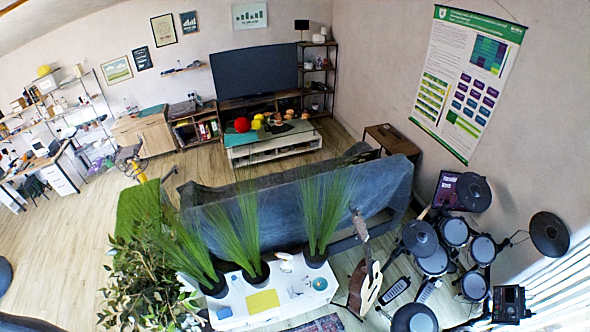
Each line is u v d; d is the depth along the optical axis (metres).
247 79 3.041
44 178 2.685
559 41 0.623
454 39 1.342
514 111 1.070
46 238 1.940
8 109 1.739
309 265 1.307
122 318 0.698
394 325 1.084
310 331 1.492
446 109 1.682
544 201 0.953
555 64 0.695
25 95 1.703
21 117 1.924
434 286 1.546
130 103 2.749
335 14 2.832
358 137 3.316
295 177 2.152
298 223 1.440
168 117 2.964
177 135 3.000
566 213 0.797
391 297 1.611
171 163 3.075
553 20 0.605
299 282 1.279
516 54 0.913
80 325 1.284
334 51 3.239
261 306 1.164
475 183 1.177
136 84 2.616
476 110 1.383
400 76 2.122
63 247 1.887
